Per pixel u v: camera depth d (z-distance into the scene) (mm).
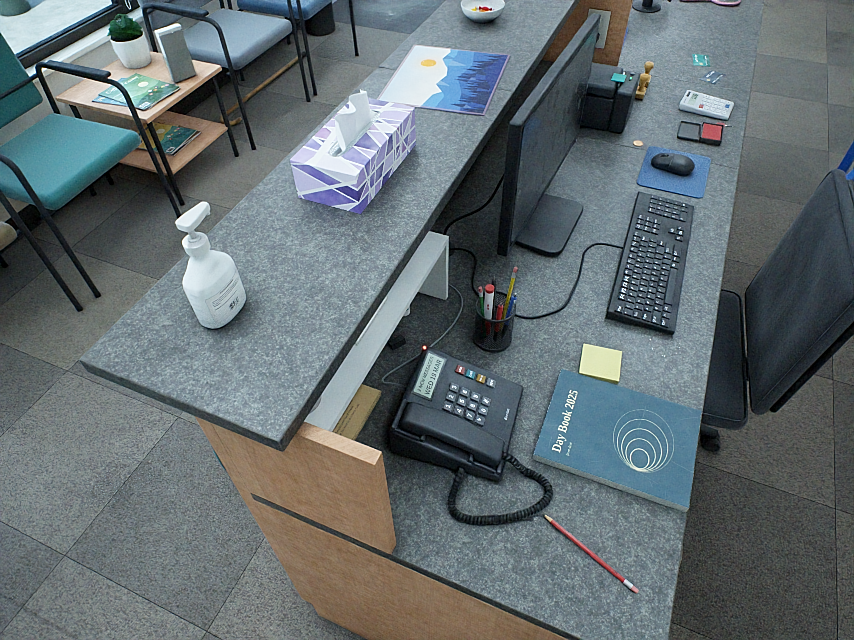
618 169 1608
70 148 2250
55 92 2584
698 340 1209
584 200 1522
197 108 3343
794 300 1323
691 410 1079
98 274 2457
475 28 1450
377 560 988
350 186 946
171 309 847
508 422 1062
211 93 3443
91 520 1754
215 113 3301
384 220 969
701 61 2009
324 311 838
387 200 1004
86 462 1881
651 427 1057
